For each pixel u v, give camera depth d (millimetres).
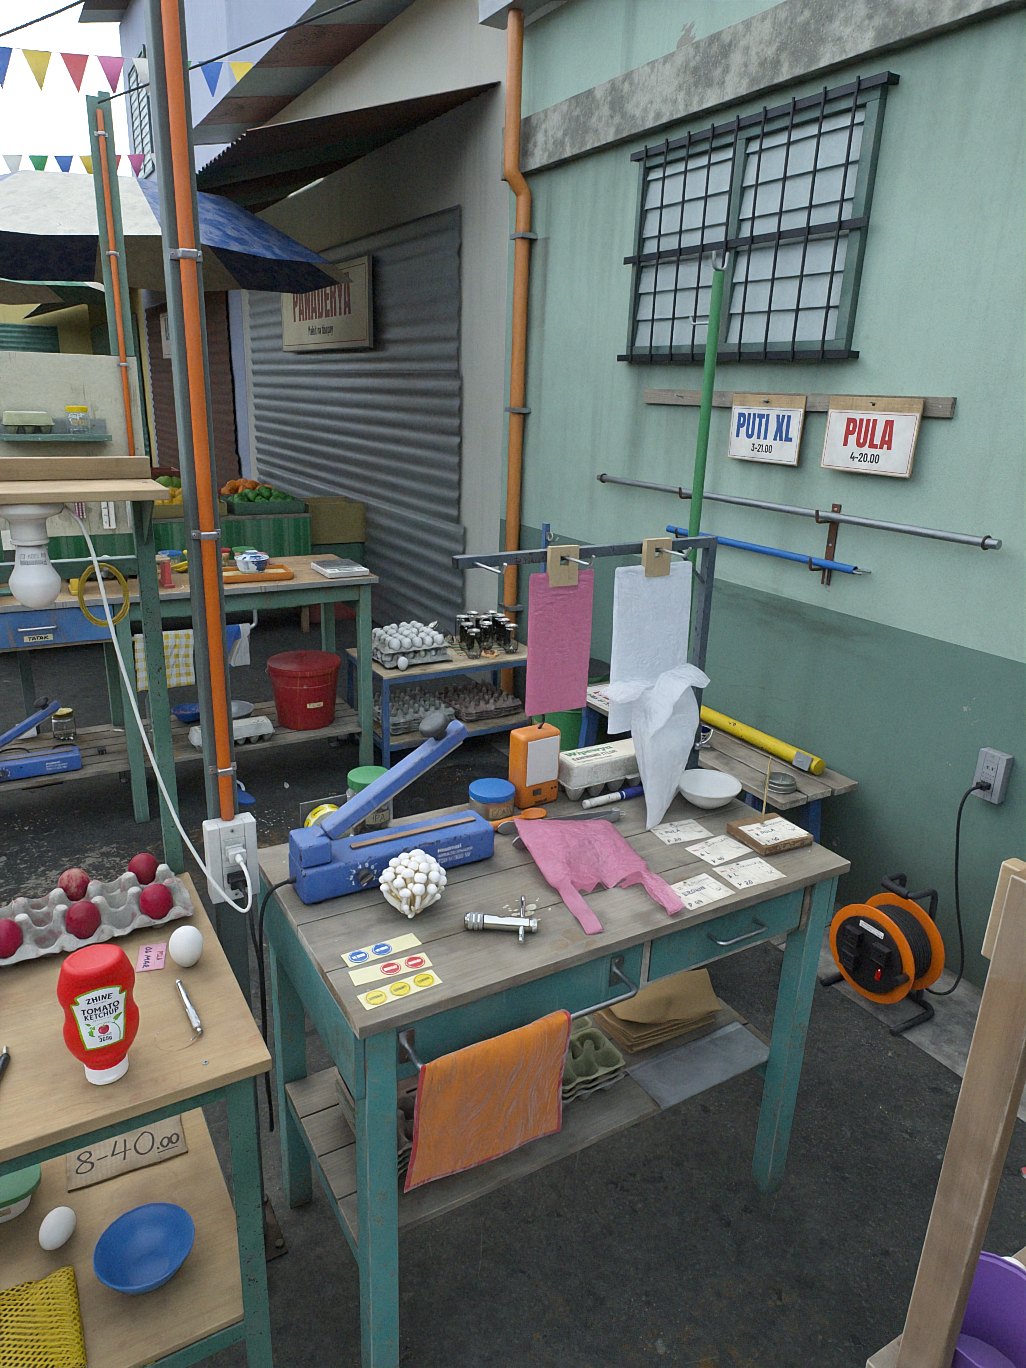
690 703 1674
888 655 2518
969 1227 771
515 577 4184
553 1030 1221
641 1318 1517
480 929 1301
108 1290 1184
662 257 3038
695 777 1779
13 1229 1264
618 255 3306
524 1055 1197
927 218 2253
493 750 3875
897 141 2297
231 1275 1210
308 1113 1533
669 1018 1749
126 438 3160
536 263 3772
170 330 1160
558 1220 1690
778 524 2806
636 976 1377
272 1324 1486
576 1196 1742
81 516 3122
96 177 2898
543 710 1620
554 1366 1437
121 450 3162
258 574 3136
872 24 2261
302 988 1324
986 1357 928
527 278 3791
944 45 2160
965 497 2261
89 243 5056
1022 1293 912
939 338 2267
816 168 2461
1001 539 2195
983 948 749
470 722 3813
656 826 1639
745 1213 1719
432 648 3641
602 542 3621
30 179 3756
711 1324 1511
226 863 1345
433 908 1359
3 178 3768
